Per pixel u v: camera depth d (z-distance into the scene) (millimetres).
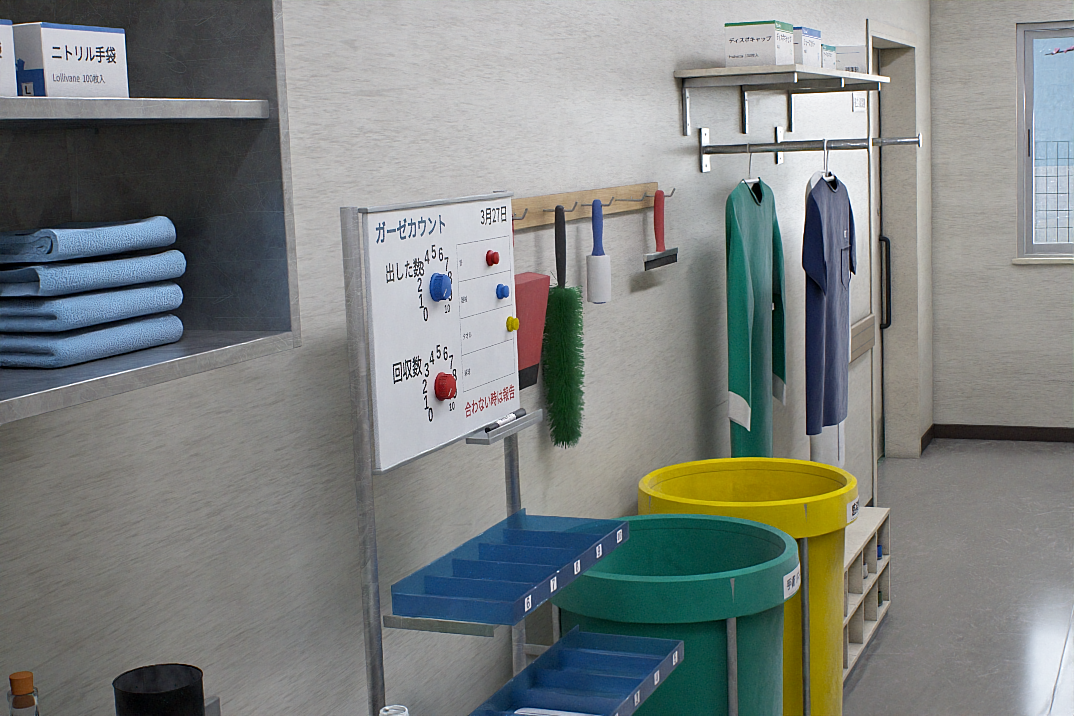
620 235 3661
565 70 3322
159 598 2025
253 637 2233
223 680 2164
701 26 4248
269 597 2271
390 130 2596
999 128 7989
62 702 1849
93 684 1902
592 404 3504
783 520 3385
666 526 3307
